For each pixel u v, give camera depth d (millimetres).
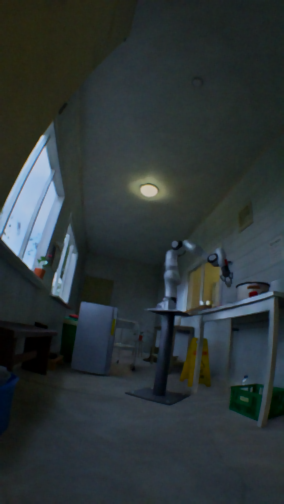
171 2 824
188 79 1566
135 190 3389
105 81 1665
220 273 2898
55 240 2595
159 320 5602
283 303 1393
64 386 1545
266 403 986
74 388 1560
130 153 2643
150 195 3333
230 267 2697
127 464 578
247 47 1096
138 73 1565
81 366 2321
